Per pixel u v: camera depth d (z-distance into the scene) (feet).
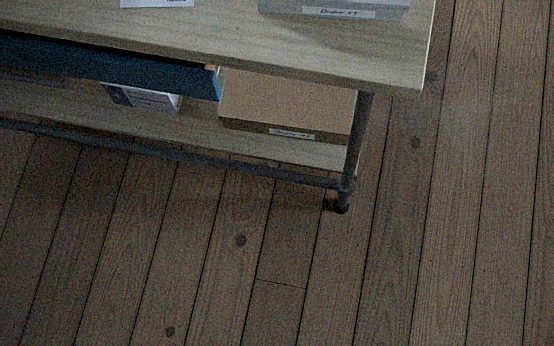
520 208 5.484
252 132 4.969
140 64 3.146
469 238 5.413
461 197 5.528
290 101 4.722
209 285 5.343
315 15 2.832
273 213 5.525
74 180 5.665
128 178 5.658
